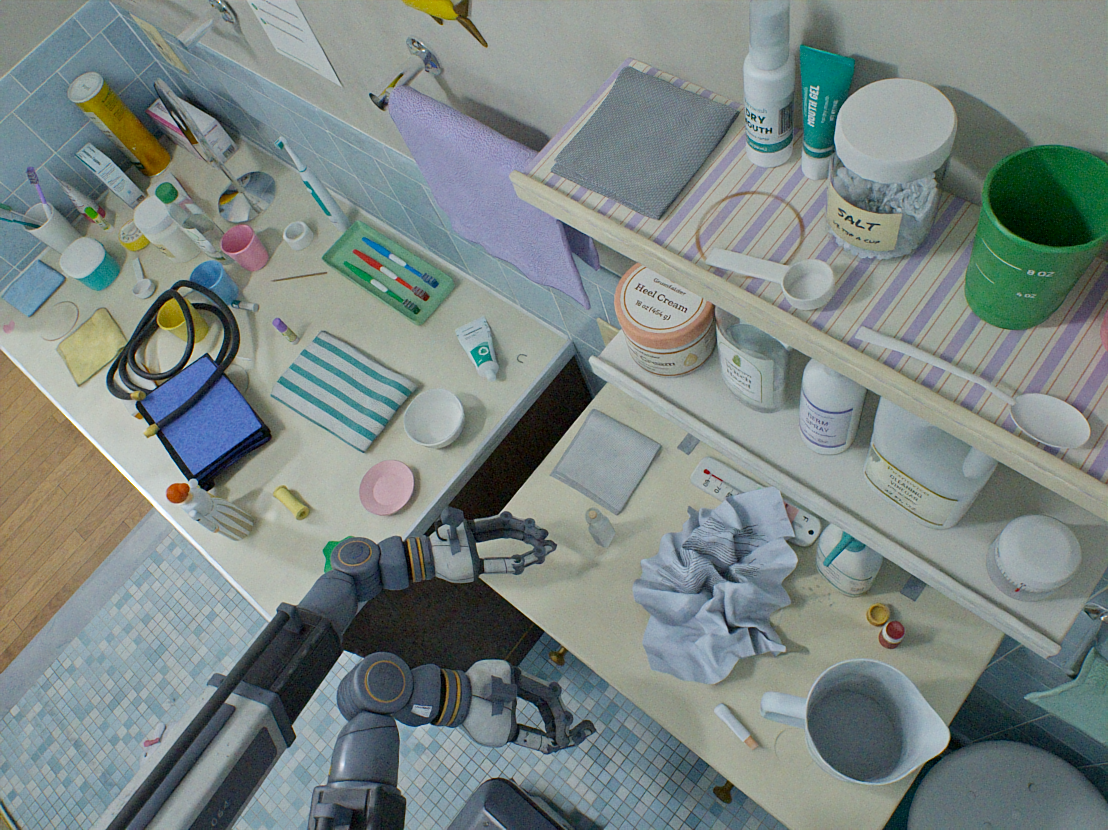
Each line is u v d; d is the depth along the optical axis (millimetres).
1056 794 1294
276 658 961
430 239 1410
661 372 855
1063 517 731
